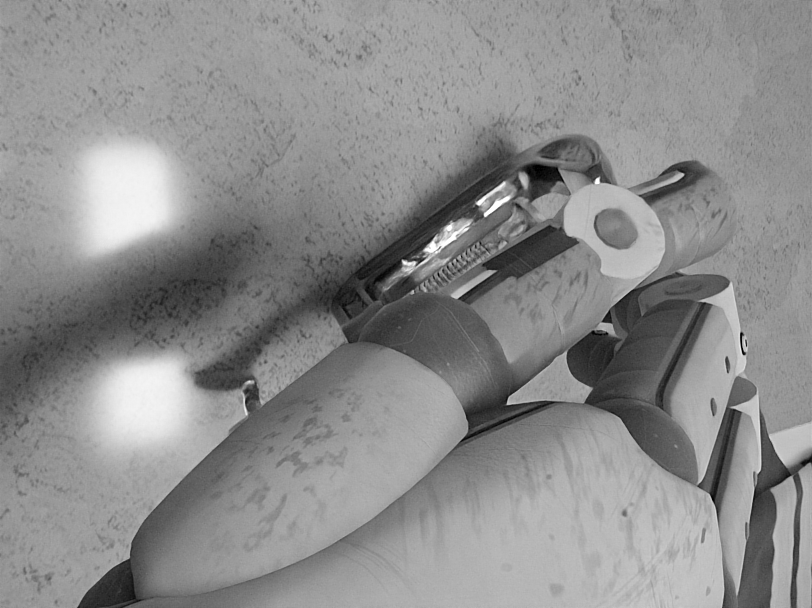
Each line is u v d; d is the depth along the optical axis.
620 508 0.061
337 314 0.198
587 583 0.057
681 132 0.282
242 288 0.206
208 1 0.192
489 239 0.245
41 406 0.185
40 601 0.190
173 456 0.203
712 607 0.067
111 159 0.185
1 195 0.174
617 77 0.263
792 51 0.308
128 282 0.191
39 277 0.181
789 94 0.310
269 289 0.210
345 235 0.219
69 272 0.184
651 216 0.089
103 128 0.183
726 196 0.094
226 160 0.199
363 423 0.063
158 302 0.195
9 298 0.178
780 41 0.303
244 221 0.204
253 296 0.208
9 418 0.181
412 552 0.055
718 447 0.093
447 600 0.053
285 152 0.207
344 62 0.212
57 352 0.185
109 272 0.188
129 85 0.185
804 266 0.331
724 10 0.285
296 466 0.060
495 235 0.246
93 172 0.184
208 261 0.200
